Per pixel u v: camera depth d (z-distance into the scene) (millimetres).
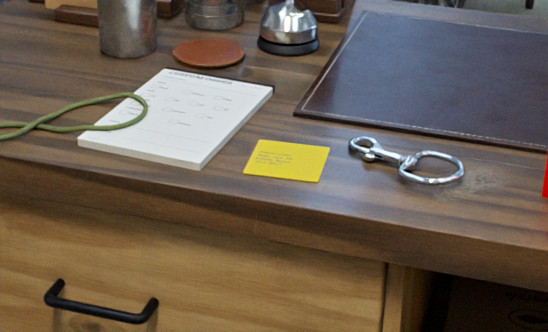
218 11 1392
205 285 1080
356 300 1033
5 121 1139
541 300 1291
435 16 1473
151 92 1196
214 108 1160
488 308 1273
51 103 1183
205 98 1184
